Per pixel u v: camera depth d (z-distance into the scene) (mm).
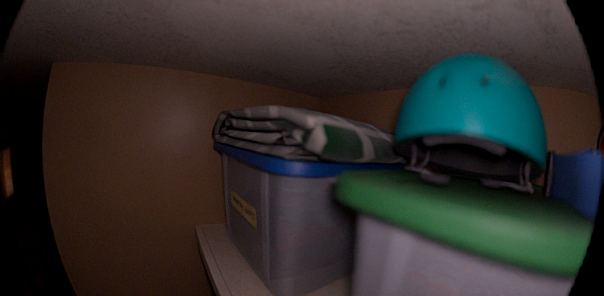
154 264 441
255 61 389
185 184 487
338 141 208
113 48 270
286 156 231
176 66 420
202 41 294
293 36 273
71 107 295
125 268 390
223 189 546
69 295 1056
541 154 75
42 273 638
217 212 541
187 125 478
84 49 237
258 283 320
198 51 337
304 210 365
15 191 861
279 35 273
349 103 592
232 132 385
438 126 121
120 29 210
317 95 655
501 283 130
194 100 480
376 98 511
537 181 182
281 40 289
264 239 313
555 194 76
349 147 219
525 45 116
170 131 455
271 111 276
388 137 318
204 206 519
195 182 502
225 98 525
